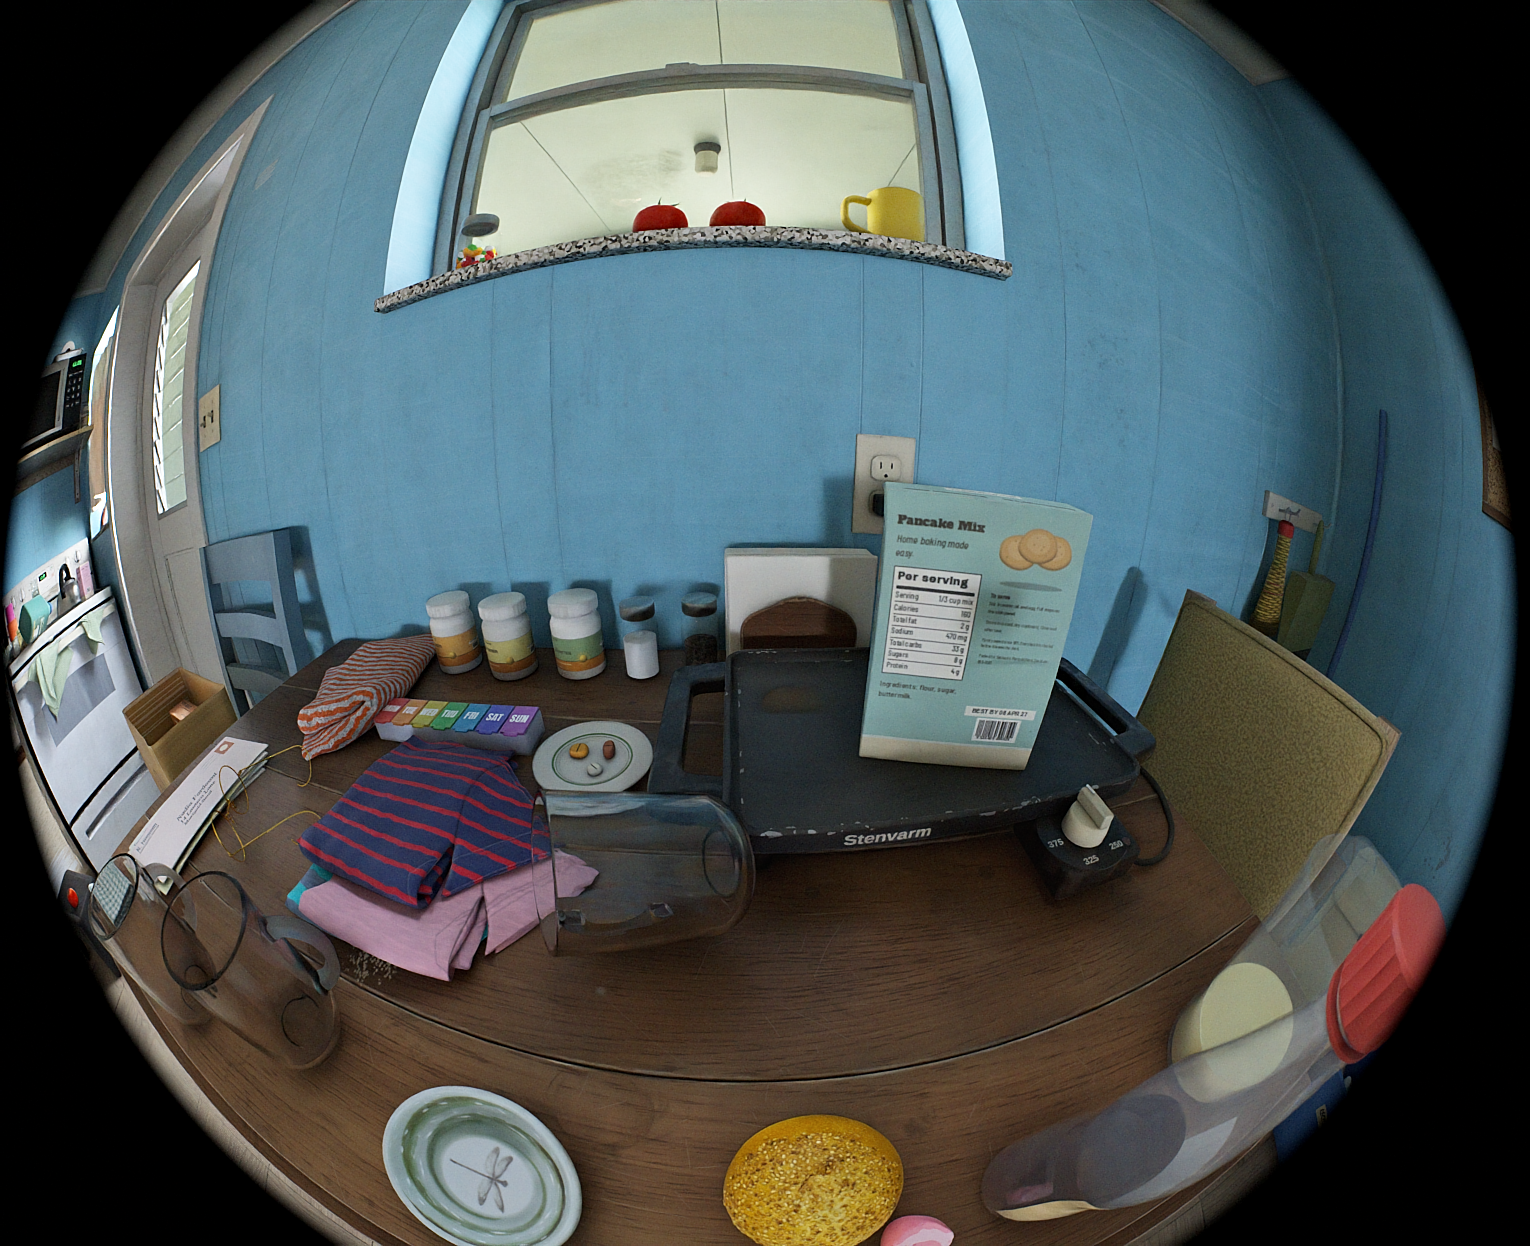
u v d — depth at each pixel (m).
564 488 0.509
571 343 0.446
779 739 0.335
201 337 0.318
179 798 0.174
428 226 0.421
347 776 0.304
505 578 0.548
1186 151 0.260
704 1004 0.187
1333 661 0.469
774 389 0.475
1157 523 0.530
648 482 0.511
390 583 0.544
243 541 0.452
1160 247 0.365
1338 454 0.441
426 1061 0.118
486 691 0.463
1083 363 0.452
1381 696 0.336
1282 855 0.207
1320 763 0.193
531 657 0.498
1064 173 0.342
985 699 0.278
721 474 0.510
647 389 0.471
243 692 0.556
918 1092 0.133
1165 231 0.351
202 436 0.400
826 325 0.448
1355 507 0.416
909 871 0.271
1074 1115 0.094
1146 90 0.211
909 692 0.289
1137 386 0.457
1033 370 0.460
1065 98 0.275
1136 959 0.170
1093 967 0.176
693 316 0.442
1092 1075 0.112
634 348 0.453
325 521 0.502
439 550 0.530
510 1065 0.134
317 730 0.330
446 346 0.432
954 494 0.243
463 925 0.191
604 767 0.359
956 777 0.290
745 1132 0.120
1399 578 0.287
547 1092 0.125
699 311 0.440
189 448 0.396
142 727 0.258
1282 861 0.204
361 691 0.345
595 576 0.551
